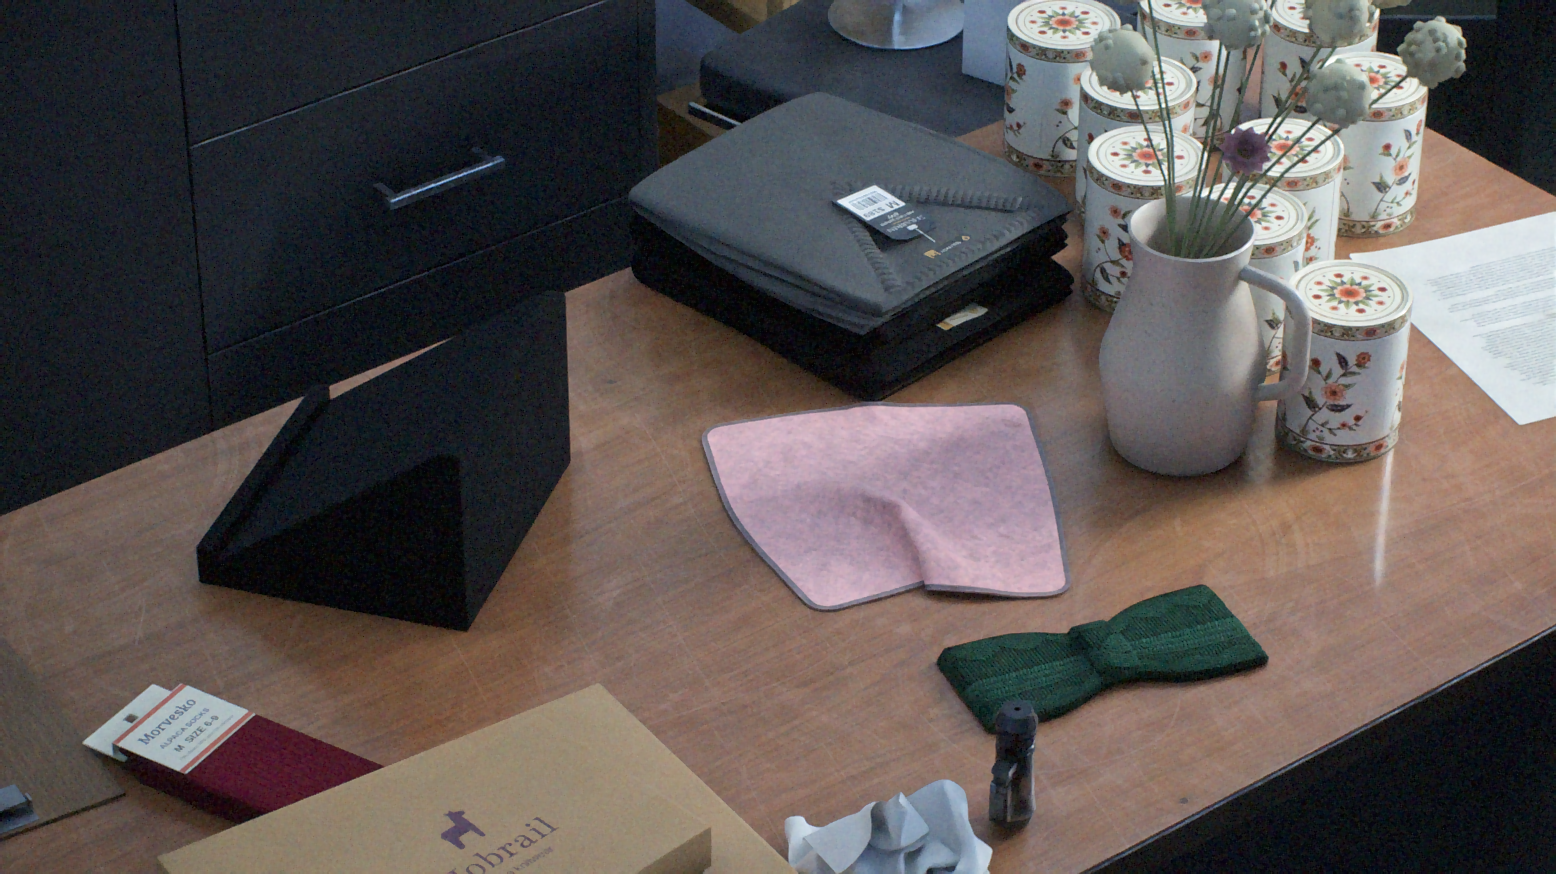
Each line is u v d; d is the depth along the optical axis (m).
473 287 4.681
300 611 3.150
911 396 3.398
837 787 2.974
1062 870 2.897
